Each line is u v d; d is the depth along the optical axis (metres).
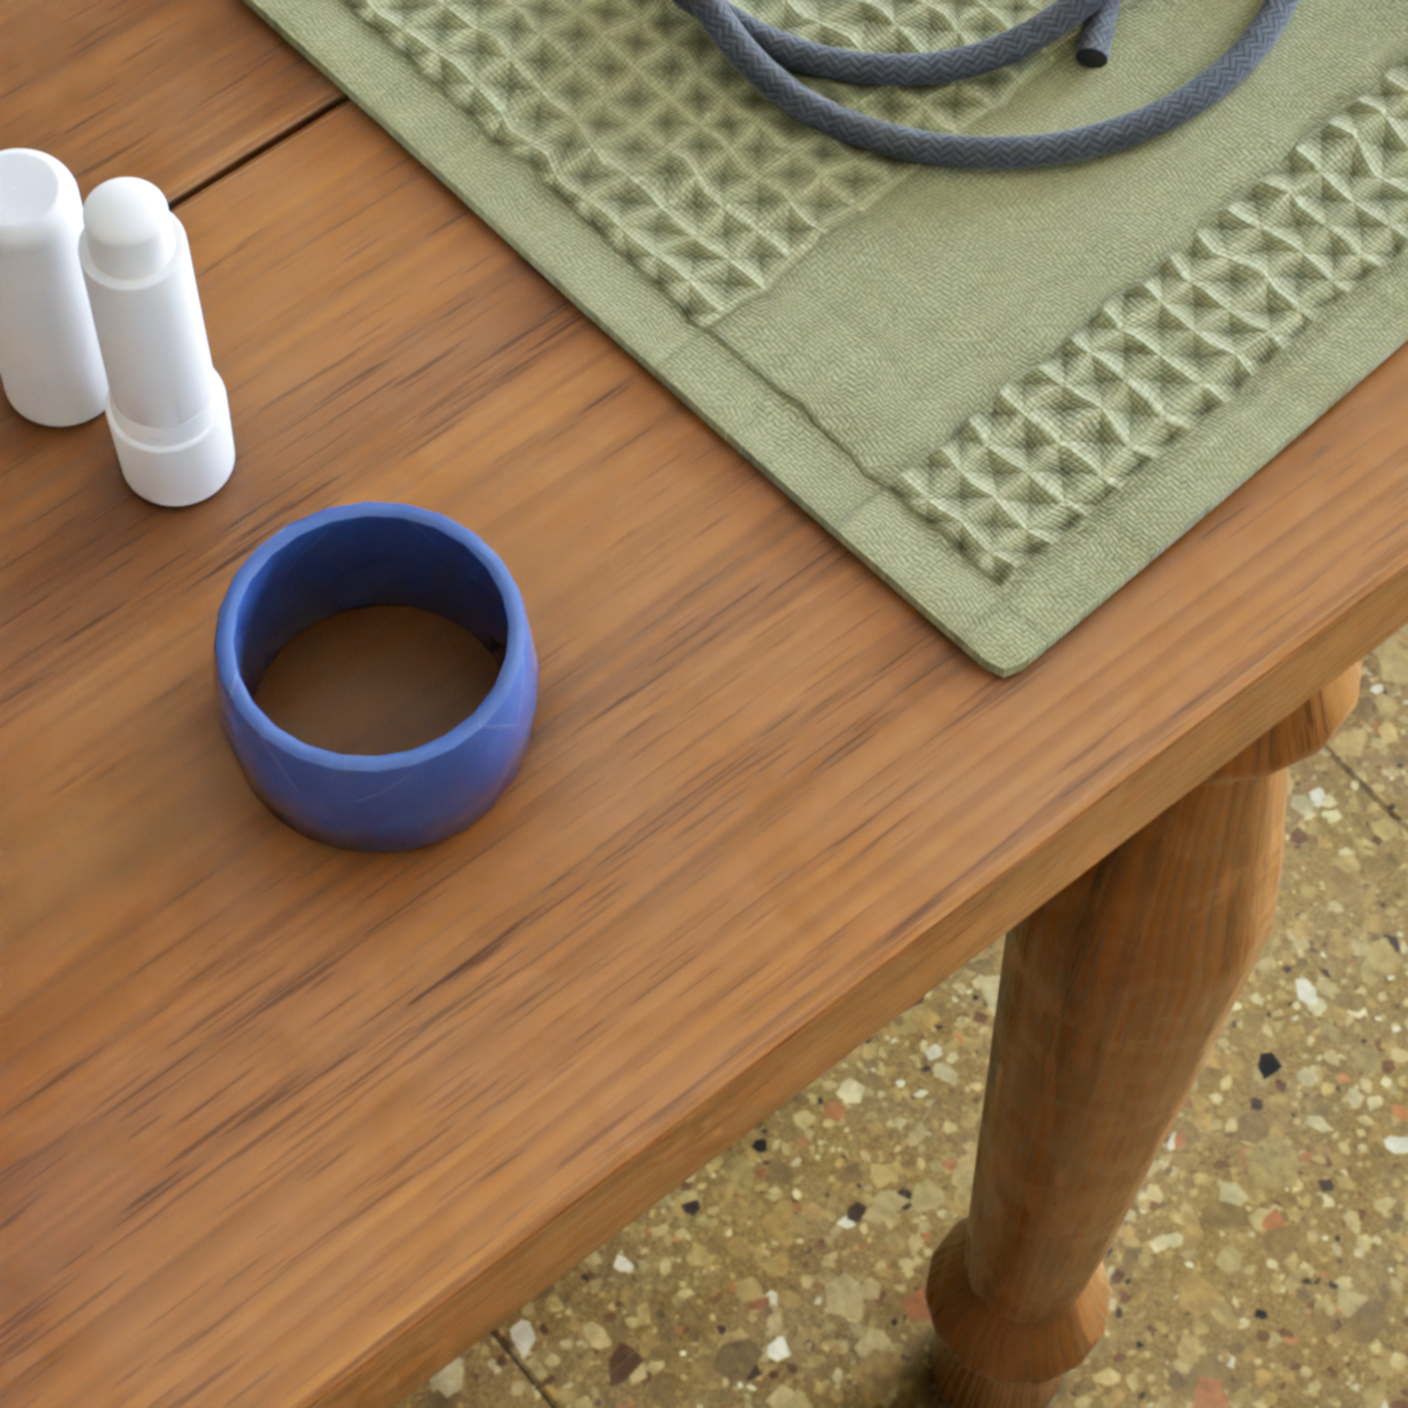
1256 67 0.600
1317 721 0.764
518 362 0.572
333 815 0.516
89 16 0.604
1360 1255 1.287
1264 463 0.565
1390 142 0.593
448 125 0.590
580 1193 0.505
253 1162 0.506
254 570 0.520
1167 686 0.546
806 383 0.568
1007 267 0.579
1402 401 0.572
